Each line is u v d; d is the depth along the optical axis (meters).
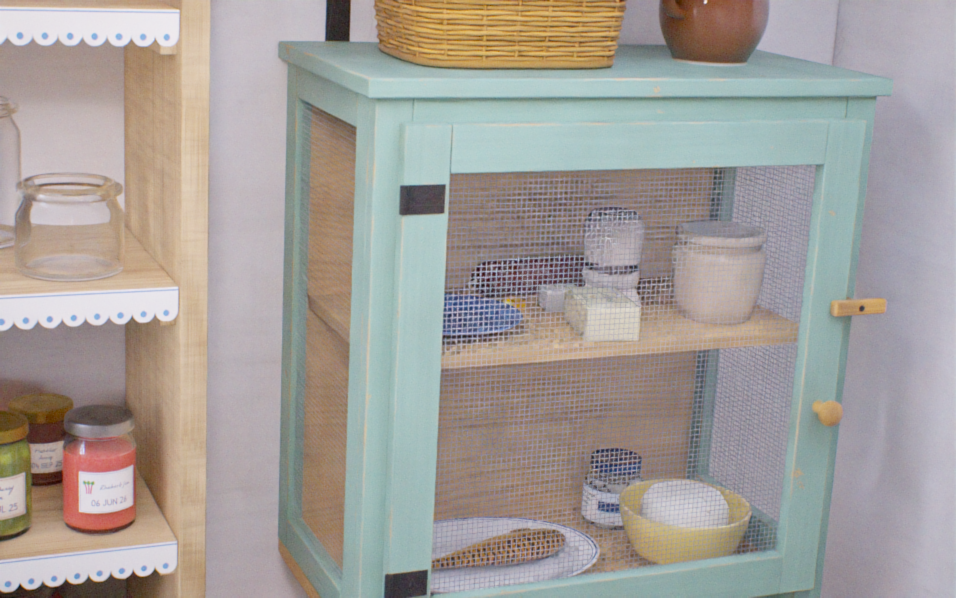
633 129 1.696
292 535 1.968
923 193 2.014
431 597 1.760
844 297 1.858
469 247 2.022
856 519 2.180
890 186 2.075
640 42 2.058
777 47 2.138
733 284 1.898
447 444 2.081
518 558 1.955
